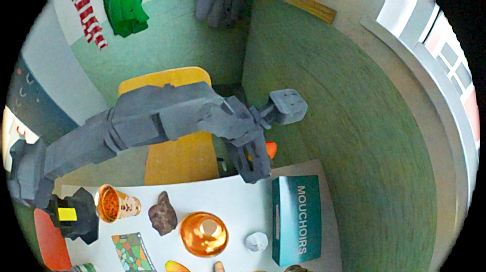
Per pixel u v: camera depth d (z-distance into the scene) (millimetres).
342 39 228
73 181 762
